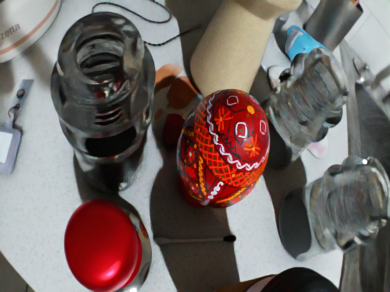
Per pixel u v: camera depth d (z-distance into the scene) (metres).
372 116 0.401
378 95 0.392
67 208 0.152
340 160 0.259
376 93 0.390
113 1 0.246
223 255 0.174
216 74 0.191
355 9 0.256
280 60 0.292
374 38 0.375
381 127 0.401
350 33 0.410
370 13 0.346
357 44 0.415
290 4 0.126
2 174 0.140
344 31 0.296
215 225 0.182
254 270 0.176
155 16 0.253
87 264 0.072
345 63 0.368
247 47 0.166
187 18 0.267
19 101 0.167
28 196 0.143
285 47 0.293
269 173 0.216
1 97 0.161
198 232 0.176
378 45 0.378
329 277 0.191
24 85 0.174
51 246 0.137
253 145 0.107
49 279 0.128
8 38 0.154
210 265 0.168
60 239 0.142
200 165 0.117
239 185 0.117
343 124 0.291
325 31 0.314
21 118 0.162
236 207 0.193
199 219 0.180
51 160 0.160
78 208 0.082
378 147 0.437
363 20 0.368
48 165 0.158
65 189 0.156
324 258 0.198
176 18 0.262
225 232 0.182
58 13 0.217
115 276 0.076
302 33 0.272
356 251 0.211
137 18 0.244
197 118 0.120
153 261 0.158
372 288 0.396
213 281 0.164
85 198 0.159
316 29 0.328
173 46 0.241
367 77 0.382
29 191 0.145
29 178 0.148
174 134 0.186
